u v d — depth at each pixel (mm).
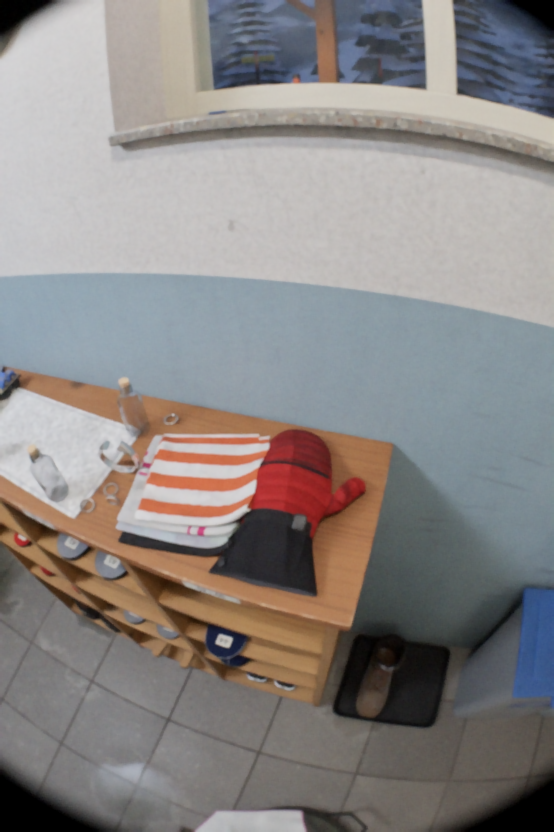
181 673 1138
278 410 672
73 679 1079
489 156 336
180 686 1102
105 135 437
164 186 473
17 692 993
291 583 454
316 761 897
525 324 445
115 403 734
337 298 513
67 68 367
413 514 740
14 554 984
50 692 1023
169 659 1175
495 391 520
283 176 427
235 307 569
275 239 485
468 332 481
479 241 404
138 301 613
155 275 572
